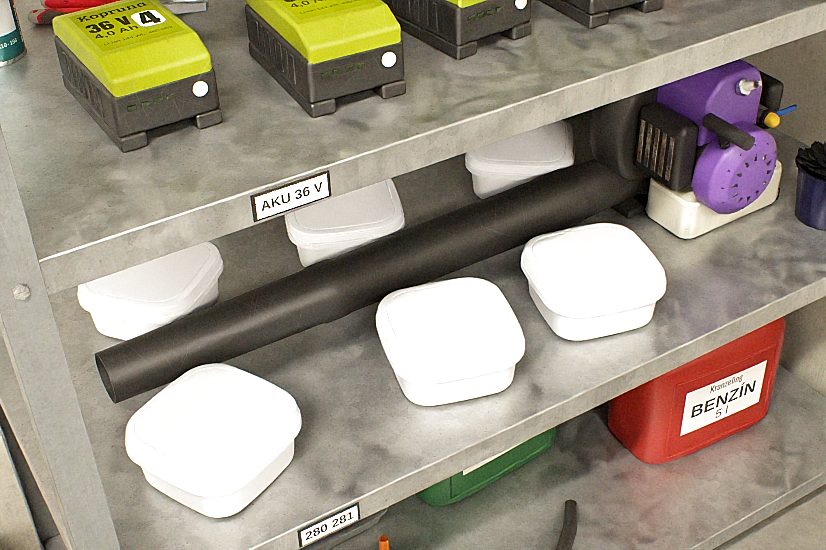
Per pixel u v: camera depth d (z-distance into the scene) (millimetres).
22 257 765
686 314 1312
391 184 1442
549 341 1281
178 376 1192
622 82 1000
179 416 1097
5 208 740
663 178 1375
